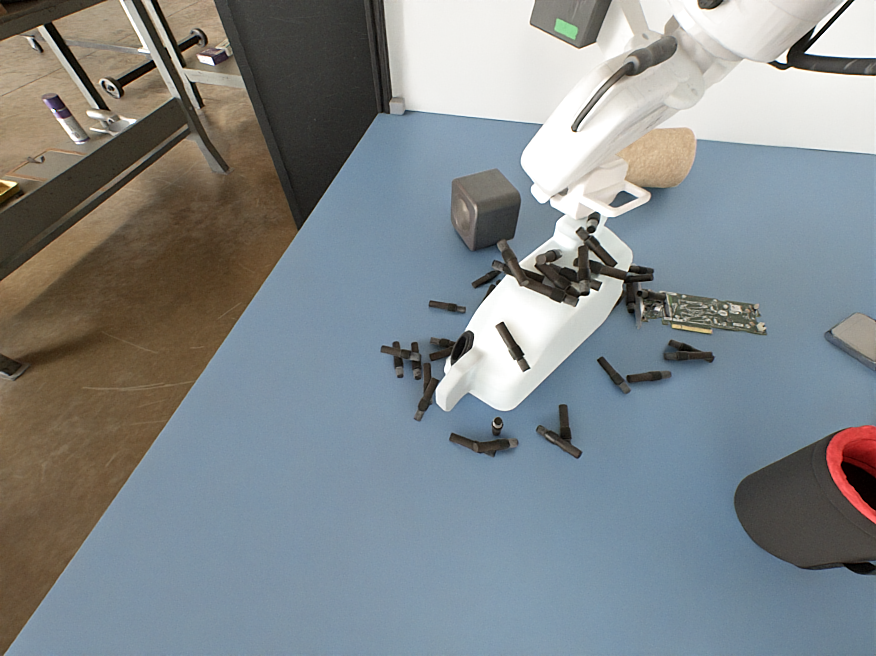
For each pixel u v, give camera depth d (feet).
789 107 2.563
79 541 3.674
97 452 4.169
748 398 1.591
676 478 1.403
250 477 1.407
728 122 2.696
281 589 1.208
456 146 2.772
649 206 2.350
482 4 2.488
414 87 2.957
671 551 1.268
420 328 1.806
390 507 1.345
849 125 2.574
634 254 2.101
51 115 8.585
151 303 5.404
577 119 0.738
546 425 1.521
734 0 0.660
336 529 1.305
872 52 2.291
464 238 2.112
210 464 1.435
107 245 6.110
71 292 5.525
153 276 5.712
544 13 0.896
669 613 1.173
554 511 1.337
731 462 1.438
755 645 1.132
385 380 1.642
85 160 5.242
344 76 3.883
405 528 1.306
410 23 2.650
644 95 0.739
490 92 2.868
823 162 2.617
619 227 2.235
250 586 1.213
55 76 9.763
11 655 1.126
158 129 6.138
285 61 3.662
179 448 1.471
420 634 1.142
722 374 1.658
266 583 1.217
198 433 1.506
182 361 4.841
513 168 2.603
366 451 1.461
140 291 5.537
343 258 2.087
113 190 5.726
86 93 6.701
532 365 1.306
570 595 1.197
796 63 0.768
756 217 2.282
